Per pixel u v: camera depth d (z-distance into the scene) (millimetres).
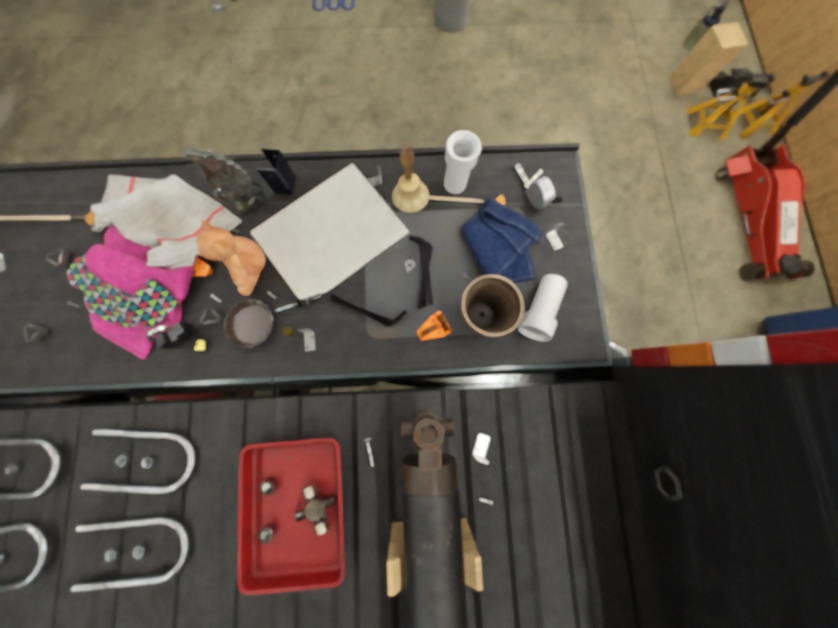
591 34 1902
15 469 589
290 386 763
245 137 1752
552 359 646
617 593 569
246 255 603
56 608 557
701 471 468
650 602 573
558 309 666
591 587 576
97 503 590
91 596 562
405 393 638
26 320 652
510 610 563
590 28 1911
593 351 650
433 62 1855
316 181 716
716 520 447
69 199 704
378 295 665
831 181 1579
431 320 654
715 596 453
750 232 1616
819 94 1374
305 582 545
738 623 421
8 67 1827
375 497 596
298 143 1748
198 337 649
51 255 659
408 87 1821
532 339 654
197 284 670
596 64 1862
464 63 1855
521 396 632
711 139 1775
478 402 629
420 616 421
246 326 653
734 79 1721
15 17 1895
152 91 1803
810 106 1411
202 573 570
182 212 682
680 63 1769
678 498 490
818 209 1635
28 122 1760
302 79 1826
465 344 651
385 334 650
